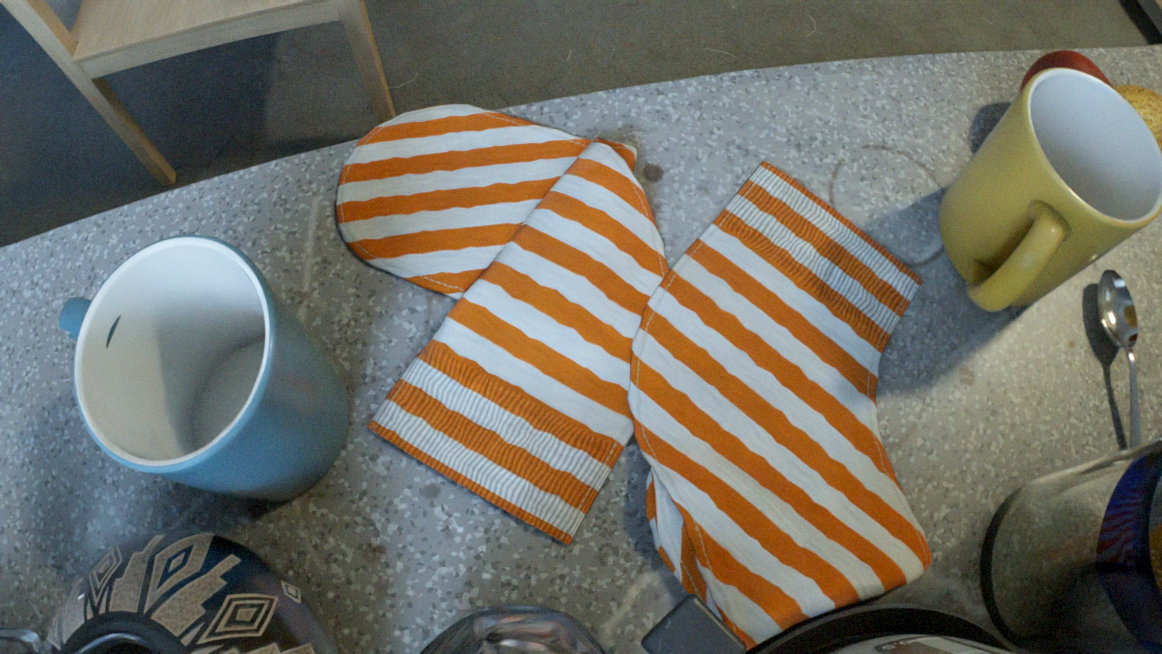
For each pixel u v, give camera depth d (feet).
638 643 0.893
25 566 0.883
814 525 0.910
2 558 0.884
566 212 1.038
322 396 0.848
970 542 0.937
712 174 1.124
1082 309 1.065
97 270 1.052
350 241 1.065
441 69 4.822
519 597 0.910
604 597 0.913
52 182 4.520
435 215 1.079
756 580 0.862
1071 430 0.994
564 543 0.935
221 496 0.940
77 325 0.724
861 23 5.096
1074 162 0.979
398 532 0.934
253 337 0.987
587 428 0.977
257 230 1.078
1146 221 0.768
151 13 3.198
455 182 1.100
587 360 1.003
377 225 1.071
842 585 0.847
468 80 4.790
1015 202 0.873
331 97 4.738
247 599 0.701
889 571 0.864
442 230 1.069
